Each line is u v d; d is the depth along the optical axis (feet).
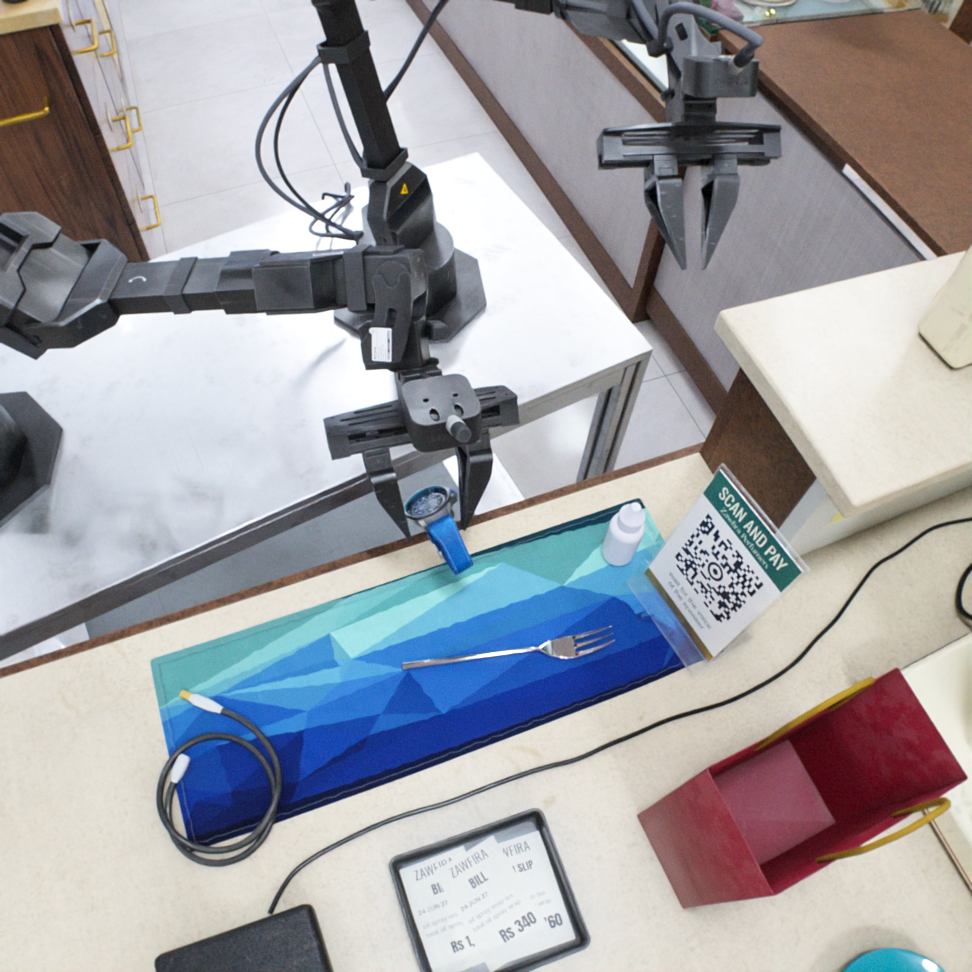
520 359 3.221
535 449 6.339
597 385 3.307
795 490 2.216
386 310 1.798
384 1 10.203
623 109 6.004
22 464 2.837
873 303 2.307
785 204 4.719
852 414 2.074
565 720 2.211
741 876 1.509
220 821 2.021
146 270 1.938
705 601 2.211
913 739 1.650
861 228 4.174
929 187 3.890
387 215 2.870
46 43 4.436
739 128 1.924
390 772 2.112
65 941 1.842
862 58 4.581
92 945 1.842
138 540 2.728
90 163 5.216
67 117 4.872
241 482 2.868
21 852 1.944
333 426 1.902
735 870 1.530
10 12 4.200
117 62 8.138
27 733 2.109
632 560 2.473
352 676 2.247
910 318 2.284
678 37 1.867
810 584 2.460
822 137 4.145
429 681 2.250
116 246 5.883
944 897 1.976
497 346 3.252
